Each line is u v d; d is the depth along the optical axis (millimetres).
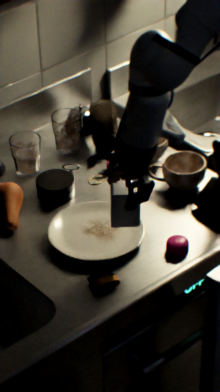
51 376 1648
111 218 1728
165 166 1920
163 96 1498
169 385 2002
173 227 1855
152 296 1714
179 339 1933
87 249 1800
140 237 1803
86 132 2153
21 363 1581
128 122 1538
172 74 1416
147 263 1771
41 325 1778
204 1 1375
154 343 1877
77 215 1888
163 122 1589
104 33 2206
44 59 2125
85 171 2036
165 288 1729
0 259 1814
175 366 1978
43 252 1820
